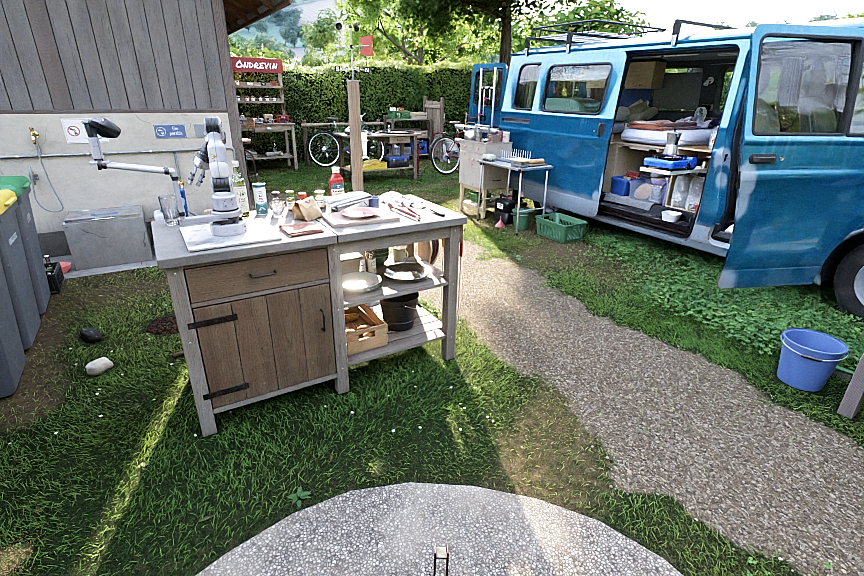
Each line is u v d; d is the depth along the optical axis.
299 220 2.253
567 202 5.096
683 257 4.319
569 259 4.387
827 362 2.387
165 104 4.192
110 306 3.276
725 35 3.656
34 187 3.919
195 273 1.822
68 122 3.883
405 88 10.276
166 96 4.175
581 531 1.663
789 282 3.084
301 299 2.095
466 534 1.643
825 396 2.449
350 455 1.992
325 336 2.227
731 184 3.759
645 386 2.497
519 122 5.619
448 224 2.336
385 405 2.311
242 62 8.260
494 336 2.980
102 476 1.860
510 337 2.974
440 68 10.715
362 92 9.855
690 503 1.791
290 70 9.143
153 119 4.184
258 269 1.946
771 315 3.194
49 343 2.801
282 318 2.079
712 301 3.388
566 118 4.893
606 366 2.679
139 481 1.840
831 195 2.857
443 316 2.632
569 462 1.978
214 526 1.659
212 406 2.079
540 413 2.276
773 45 3.433
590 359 2.746
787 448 2.081
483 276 3.938
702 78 5.302
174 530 1.641
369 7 25.341
